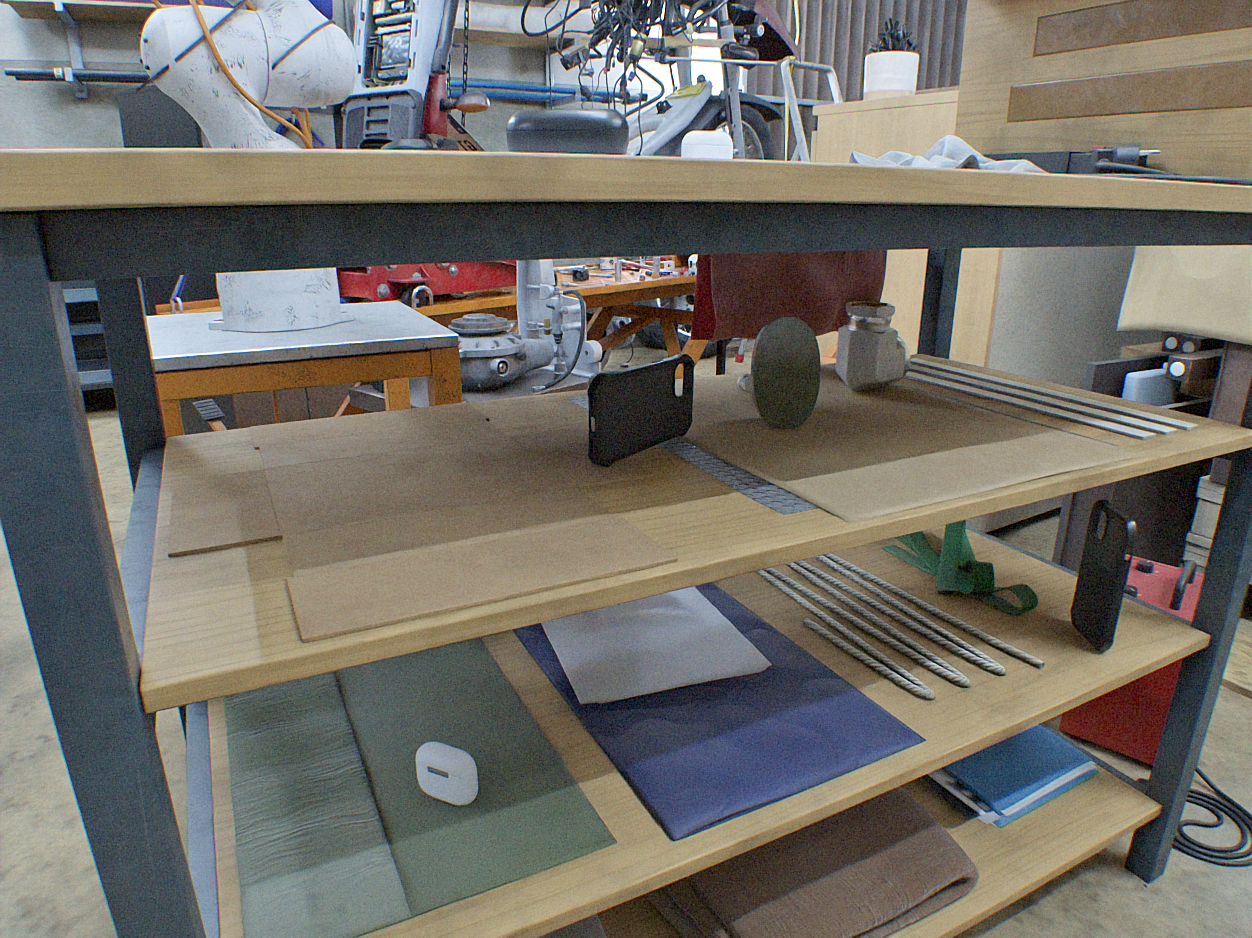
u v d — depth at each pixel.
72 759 0.360
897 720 0.746
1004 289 1.785
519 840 0.603
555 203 0.401
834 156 2.076
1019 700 0.775
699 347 2.958
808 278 1.120
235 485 0.638
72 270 0.317
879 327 0.922
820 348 2.235
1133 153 0.717
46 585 0.336
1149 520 1.756
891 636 0.893
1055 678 0.811
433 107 2.180
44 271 0.306
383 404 1.712
